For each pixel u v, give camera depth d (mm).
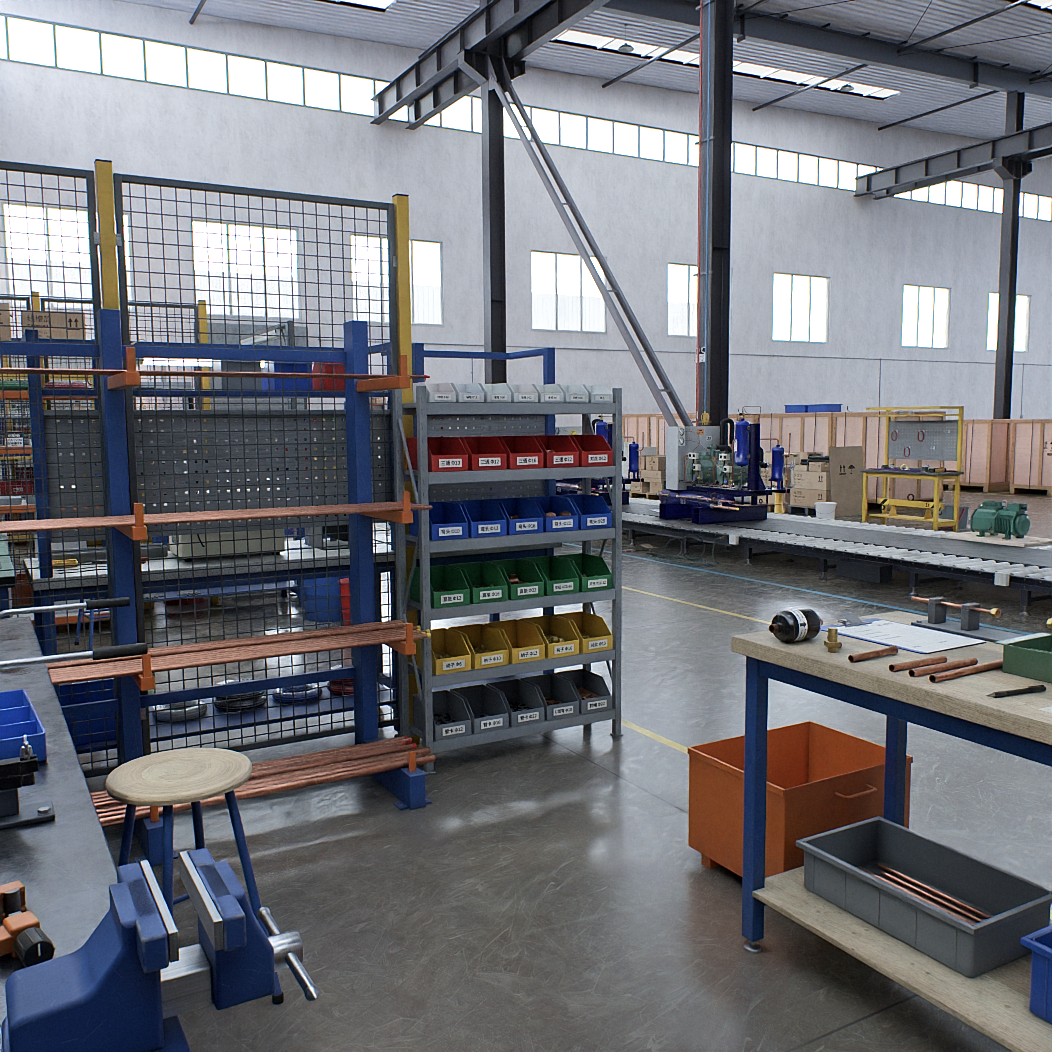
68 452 3425
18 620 2563
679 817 3292
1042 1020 1898
